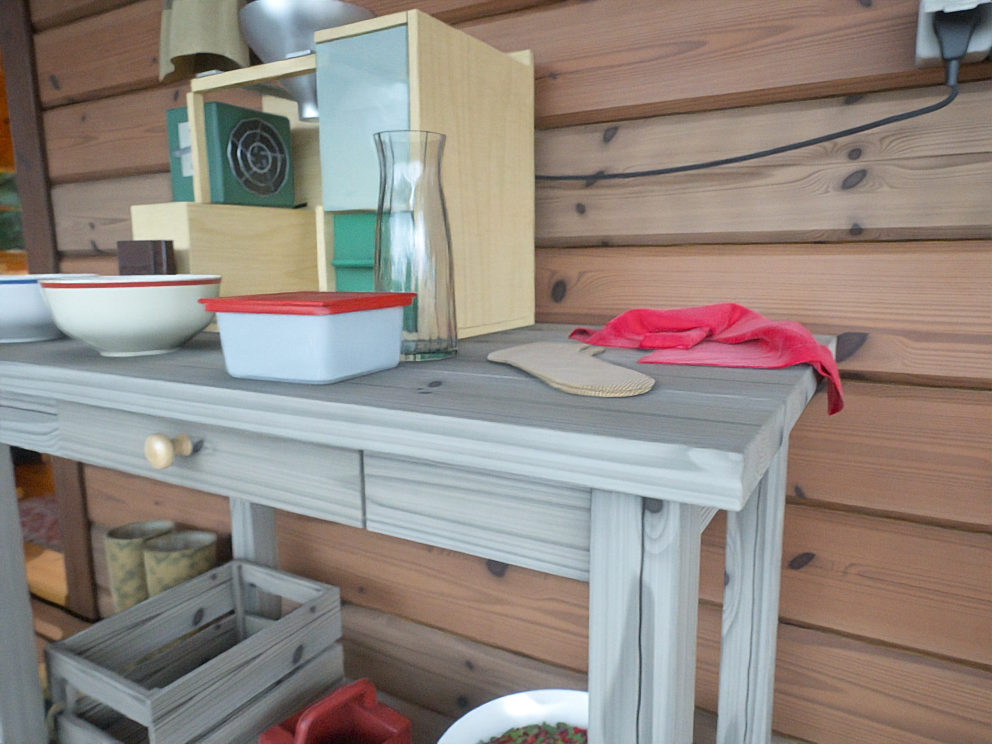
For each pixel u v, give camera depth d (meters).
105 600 1.738
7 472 0.877
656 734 0.418
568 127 0.961
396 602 1.241
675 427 0.380
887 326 0.793
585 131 0.940
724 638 0.820
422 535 0.510
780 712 0.922
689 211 0.884
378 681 1.294
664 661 0.409
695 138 0.867
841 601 0.862
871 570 0.840
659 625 0.407
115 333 0.659
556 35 0.937
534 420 0.400
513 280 0.905
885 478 0.817
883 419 0.809
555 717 0.893
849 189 0.791
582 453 0.370
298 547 1.349
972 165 0.732
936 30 0.684
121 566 1.373
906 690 0.840
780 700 0.919
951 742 0.824
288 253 1.064
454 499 0.490
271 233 1.032
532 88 0.912
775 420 0.412
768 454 0.397
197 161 0.915
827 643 0.884
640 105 0.897
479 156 0.812
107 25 1.402
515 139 0.883
